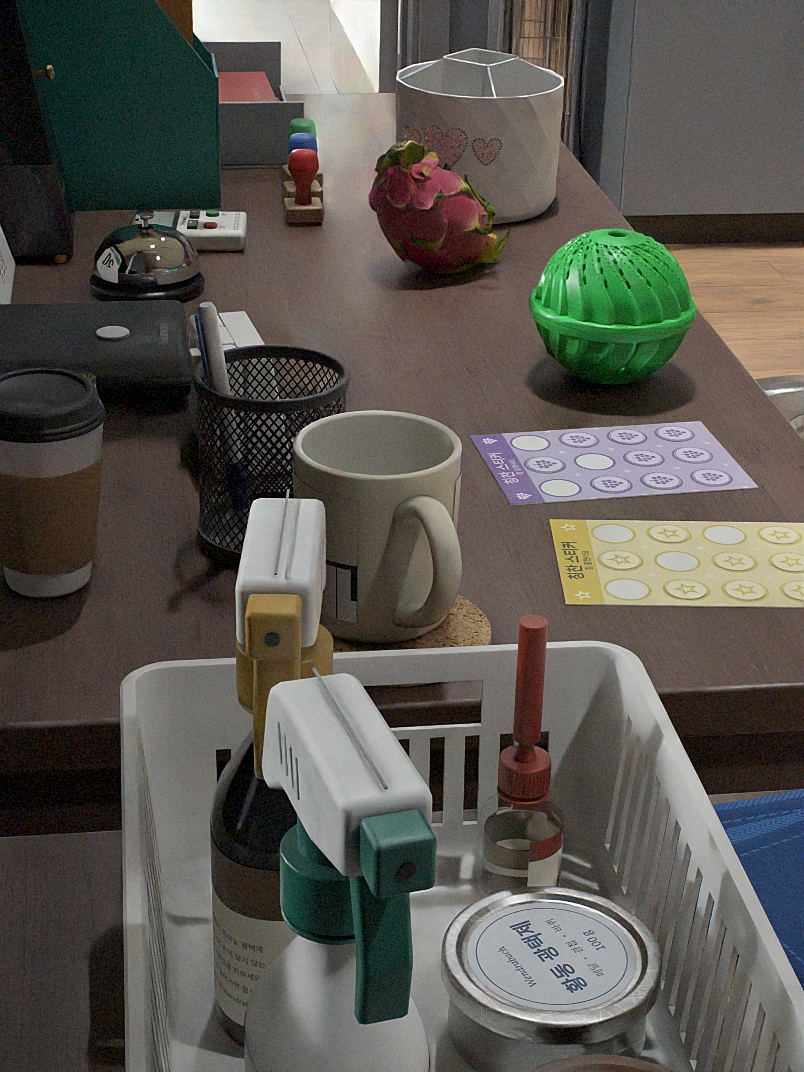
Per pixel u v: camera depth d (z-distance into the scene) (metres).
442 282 1.448
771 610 0.993
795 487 1.131
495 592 1.004
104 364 1.227
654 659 0.945
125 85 1.549
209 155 1.584
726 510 1.100
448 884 0.756
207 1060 0.663
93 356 1.239
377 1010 0.493
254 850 0.625
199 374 1.013
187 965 0.708
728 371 1.297
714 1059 0.673
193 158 1.583
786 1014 0.567
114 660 0.932
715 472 1.144
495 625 0.972
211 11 6.012
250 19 5.915
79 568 0.984
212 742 0.745
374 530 0.906
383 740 0.492
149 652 0.940
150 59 1.543
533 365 1.298
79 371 1.215
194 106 1.565
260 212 1.597
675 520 1.087
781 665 0.943
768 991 0.582
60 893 0.750
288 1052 0.528
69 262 1.470
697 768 0.953
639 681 0.729
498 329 1.359
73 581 0.985
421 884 0.462
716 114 3.797
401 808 0.468
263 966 0.643
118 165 1.577
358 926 0.482
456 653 0.746
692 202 3.872
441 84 1.584
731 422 1.217
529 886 0.698
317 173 1.652
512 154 1.551
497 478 1.131
